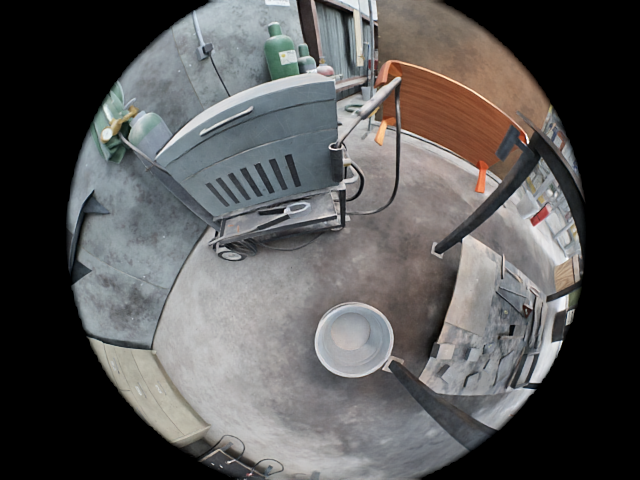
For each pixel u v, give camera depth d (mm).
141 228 505
